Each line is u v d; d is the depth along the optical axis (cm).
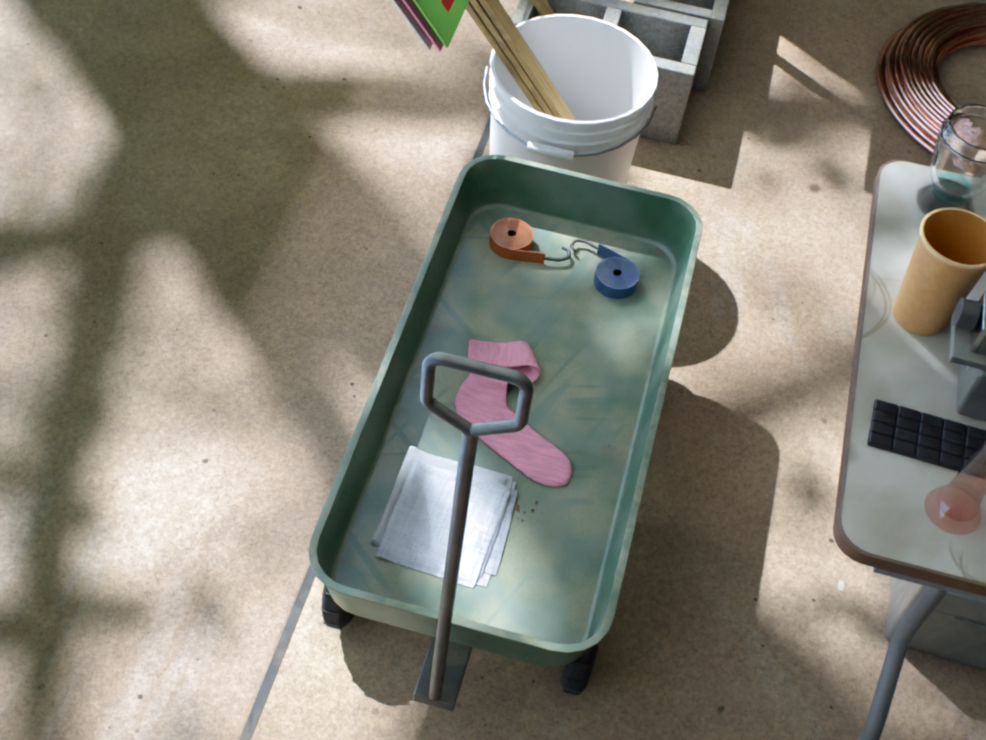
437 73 285.2
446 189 263.7
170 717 193.0
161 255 247.8
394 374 197.1
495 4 226.9
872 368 147.1
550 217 227.1
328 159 266.6
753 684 203.1
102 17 289.0
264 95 277.1
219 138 268.2
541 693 199.4
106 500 214.6
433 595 181.4
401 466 193.8
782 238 262.3
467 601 181.2
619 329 213.2
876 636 209.9
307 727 193.2
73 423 223.3
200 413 226.4
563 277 219.1
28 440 220.7
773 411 235.7
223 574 207.9
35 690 194.1
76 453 219.7
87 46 282.7
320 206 258.4
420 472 190.9
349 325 240.6
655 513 220.6
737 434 232.0
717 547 217.6
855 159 278.3
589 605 182.4
